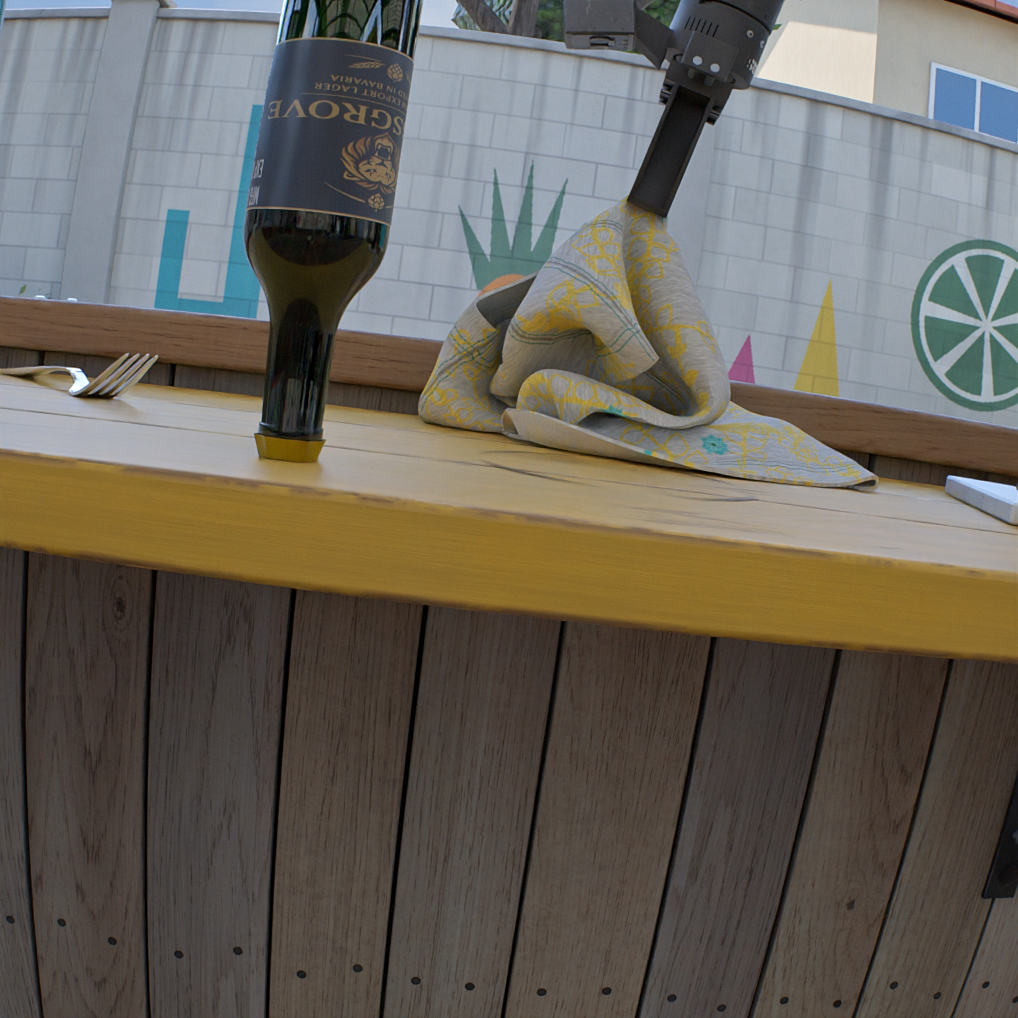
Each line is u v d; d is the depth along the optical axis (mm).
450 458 496
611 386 645
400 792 790
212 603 763
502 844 799
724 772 804
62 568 754
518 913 822
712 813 808
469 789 792
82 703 769
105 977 801
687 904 818
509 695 784
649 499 443
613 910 815
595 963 821
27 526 351
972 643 377
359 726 781
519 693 784
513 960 821
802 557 368
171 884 791
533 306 605
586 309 587
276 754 781
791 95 6089
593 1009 827
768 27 610
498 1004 820
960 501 655
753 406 747
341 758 783
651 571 366
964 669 803
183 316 717
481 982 816
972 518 556
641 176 623
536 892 809
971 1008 854
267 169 386
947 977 845
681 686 792
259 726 777
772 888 821
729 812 809
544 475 478
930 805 818
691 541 365
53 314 710
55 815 779
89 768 776
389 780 787
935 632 375
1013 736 815
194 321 717
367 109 383
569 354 644
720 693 795
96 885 789
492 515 361
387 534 359
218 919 797
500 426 658
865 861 821
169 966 801
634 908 816
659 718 795
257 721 777
